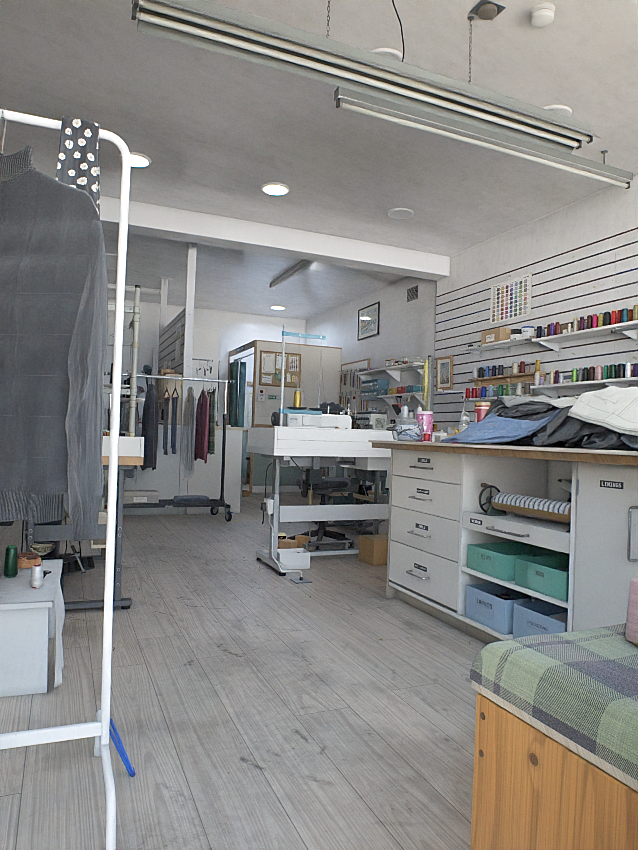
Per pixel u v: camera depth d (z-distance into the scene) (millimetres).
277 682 2019
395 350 7493
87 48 3062
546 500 2215
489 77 3211
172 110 3660
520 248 5438
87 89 3445
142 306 9260
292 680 2040
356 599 3091
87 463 1174
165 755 1532
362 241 6038
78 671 2043
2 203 1240
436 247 6161
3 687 1821
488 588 2594
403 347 7317
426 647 2407
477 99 2731
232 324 9827
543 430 2279
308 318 10184
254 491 8405
